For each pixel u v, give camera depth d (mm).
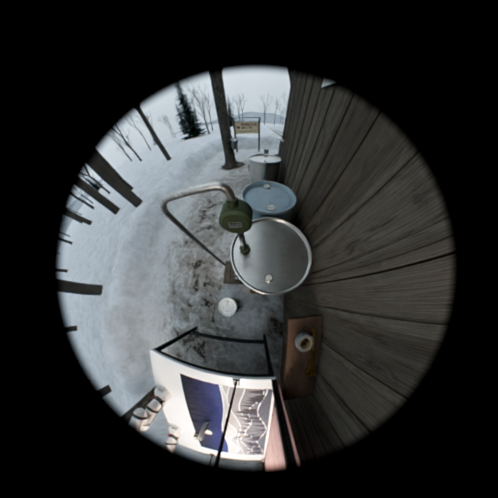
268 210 720
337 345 333
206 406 347
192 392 386
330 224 458
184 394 366
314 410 247
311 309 648
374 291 212
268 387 444
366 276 252
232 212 250
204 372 465
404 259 112
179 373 435
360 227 267
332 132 196
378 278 201
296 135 540
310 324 495
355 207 266
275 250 606
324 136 259
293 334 481
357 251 296
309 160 502
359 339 228
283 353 1158
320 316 507
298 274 566
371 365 135
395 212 117
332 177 349
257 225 657
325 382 297
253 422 306
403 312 99
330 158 306
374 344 160
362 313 248
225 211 249
